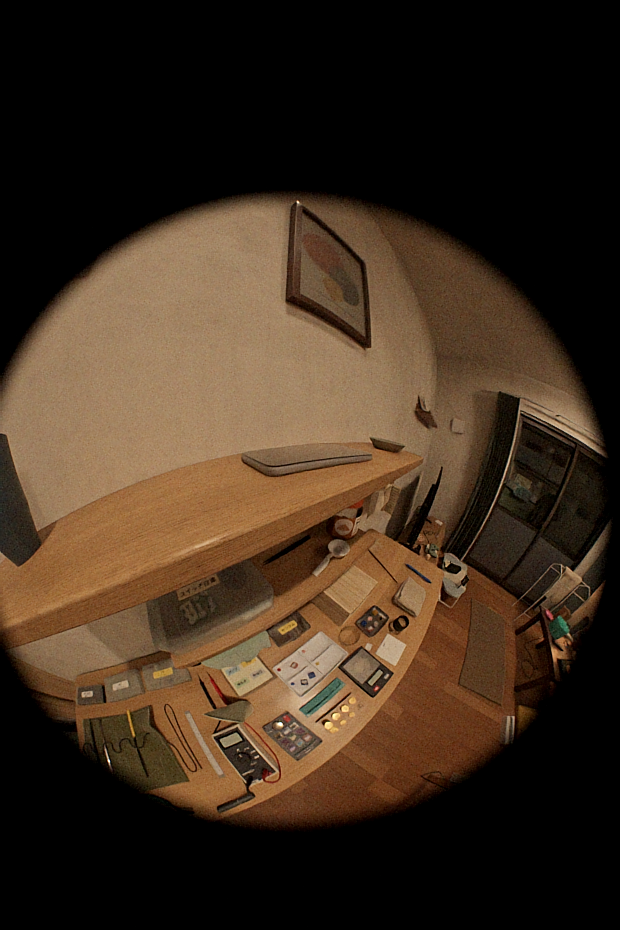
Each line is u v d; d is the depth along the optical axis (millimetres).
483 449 859
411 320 295
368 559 554
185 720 99
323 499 99
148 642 200
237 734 96
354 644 300
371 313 191
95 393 54
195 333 90
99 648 103
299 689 208
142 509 82
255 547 80
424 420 864
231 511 82
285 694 199
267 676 234
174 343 84
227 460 175
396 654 249
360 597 333
